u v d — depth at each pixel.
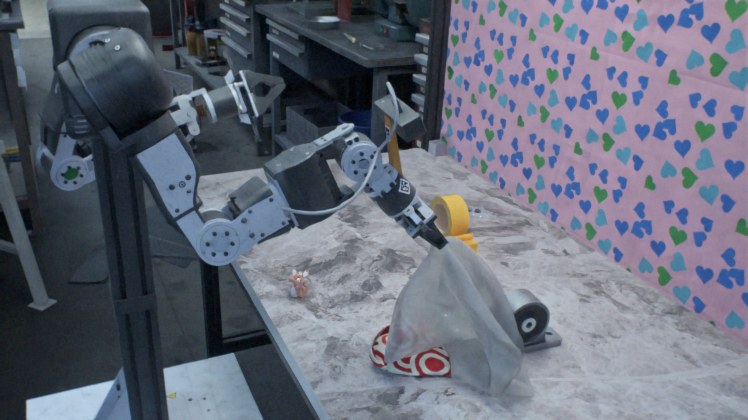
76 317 2.381
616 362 1.100
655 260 1.306
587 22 1.374
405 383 1.033
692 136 1.189
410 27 2.719
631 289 1.310
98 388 1.349
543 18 1.491
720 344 1.156
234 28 3.797
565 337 1.158
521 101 1.604
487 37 1.688
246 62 3.794
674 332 1.184
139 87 0.751
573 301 1.263
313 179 0.876
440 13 1.806
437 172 1.828
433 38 1.856
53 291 2.526
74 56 0.756
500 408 0.990
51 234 2.933
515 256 1.414
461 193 1.705
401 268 1.351
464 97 1.821
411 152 1.963
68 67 0.746
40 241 2.873
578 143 1.450
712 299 1.201
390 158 0.940
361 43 2.569
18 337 2.265
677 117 1.211
